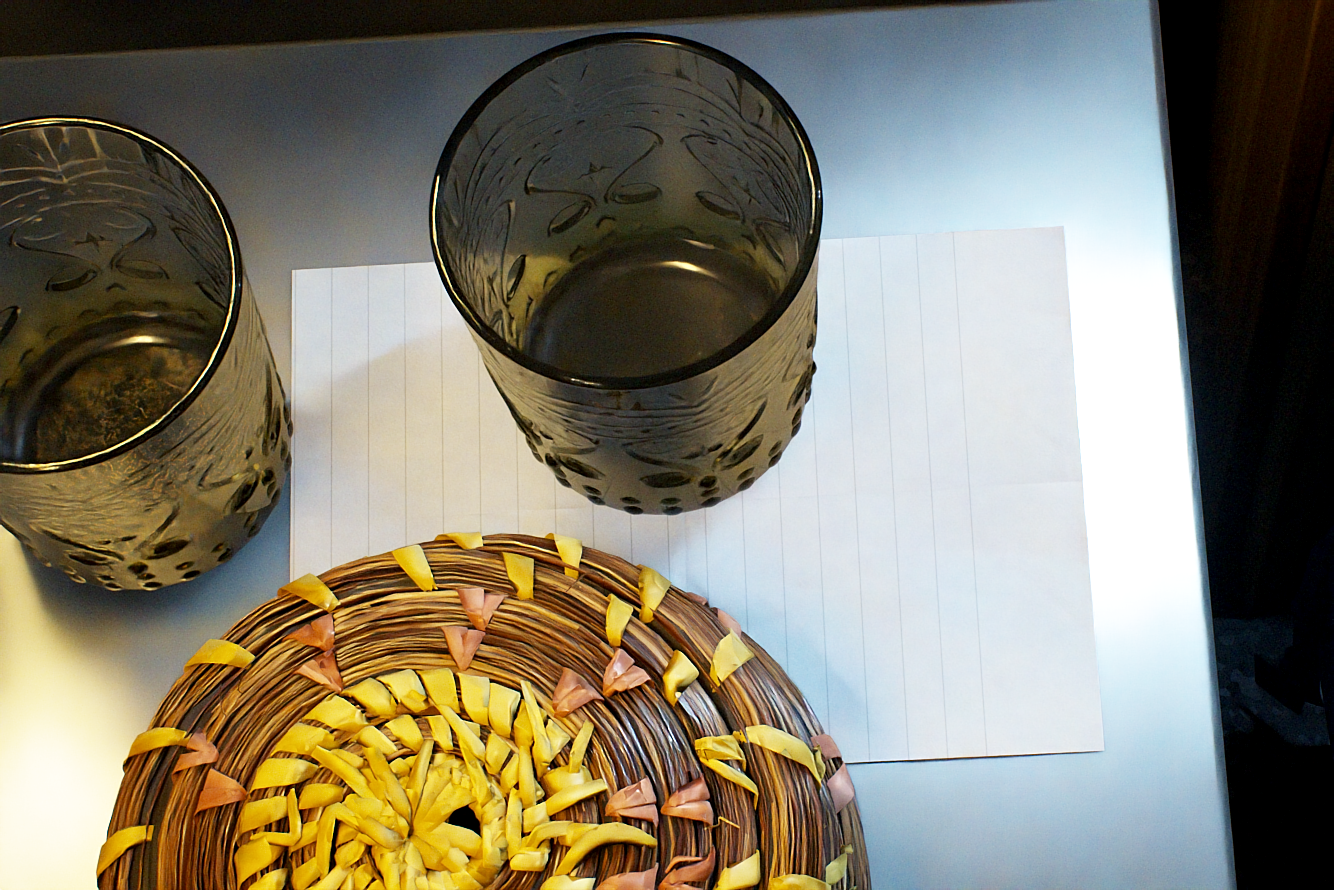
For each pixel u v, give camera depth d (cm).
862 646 80.2
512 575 72.1
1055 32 85.3
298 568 81.9
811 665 80.2
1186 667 79.6
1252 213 131.2
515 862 68.4
